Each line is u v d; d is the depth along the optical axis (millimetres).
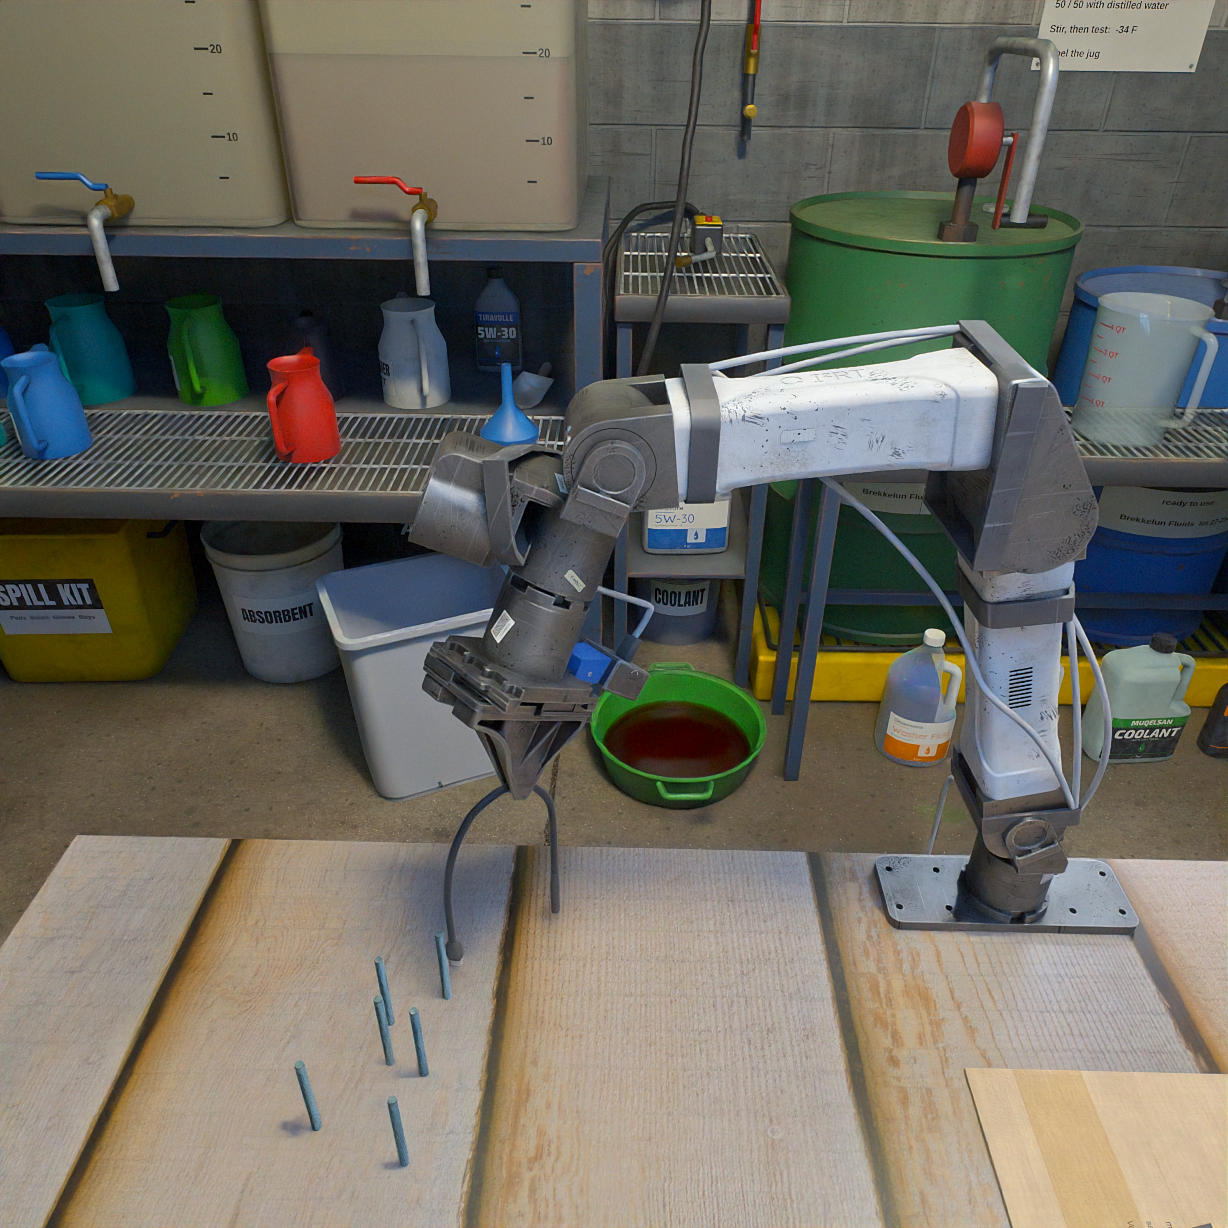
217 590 2624
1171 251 2302
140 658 2242
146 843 836
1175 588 2104
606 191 2022
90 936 753
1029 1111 638
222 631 2456
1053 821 693
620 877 809
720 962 739
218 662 2341
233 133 1572
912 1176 606
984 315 1780
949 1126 633
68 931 757
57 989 713
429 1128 628
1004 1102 643
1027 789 683
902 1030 692
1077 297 2017
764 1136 626
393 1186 597
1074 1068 668
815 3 2038
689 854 832
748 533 2064
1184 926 773
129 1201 588
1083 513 549
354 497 1597
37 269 2356
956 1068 667
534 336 2431
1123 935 764
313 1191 594
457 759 1940
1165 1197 592
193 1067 662
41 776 1994
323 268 2346
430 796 1956
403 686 1782
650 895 794
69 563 2076
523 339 2436
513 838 1861
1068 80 2110
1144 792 1988
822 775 2022
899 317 1801
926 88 2123
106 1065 663
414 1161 610
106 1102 640
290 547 2379
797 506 1903
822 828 1892
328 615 1747
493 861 823
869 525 2028
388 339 1988
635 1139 623
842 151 2192
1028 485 538
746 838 1867
